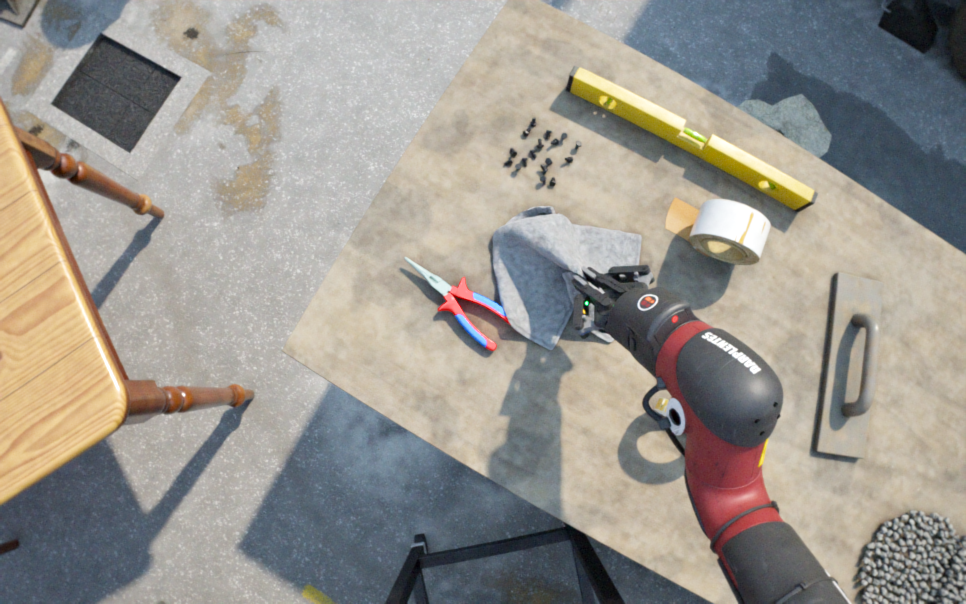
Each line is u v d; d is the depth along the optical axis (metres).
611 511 0.846
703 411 0.522
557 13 0.941
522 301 0.873
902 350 0.873
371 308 0.882
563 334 0.877
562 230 0.847
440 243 0.894
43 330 0.916
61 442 0.893
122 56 1.815
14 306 0.921
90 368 0.908
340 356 0.873
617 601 0.915
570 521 0.844
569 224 0.866
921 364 0.870
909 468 0.851
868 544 0.828
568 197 0.902
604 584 1.002
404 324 0.879
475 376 0.870
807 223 0.898
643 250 0.892
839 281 0.872
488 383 0.869
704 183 0.905
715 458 0.543
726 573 0.523
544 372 0.870
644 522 0.844
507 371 0.871
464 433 0.860
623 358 0.873
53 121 1.765
